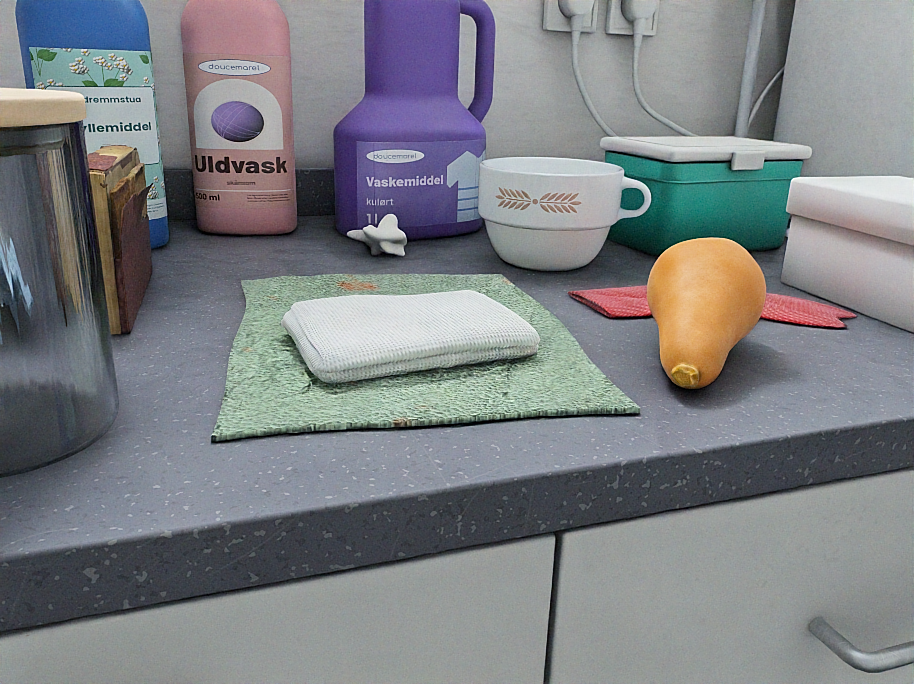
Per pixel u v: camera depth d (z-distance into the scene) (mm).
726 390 409
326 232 758
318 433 348
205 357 432
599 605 358
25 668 273
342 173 713
